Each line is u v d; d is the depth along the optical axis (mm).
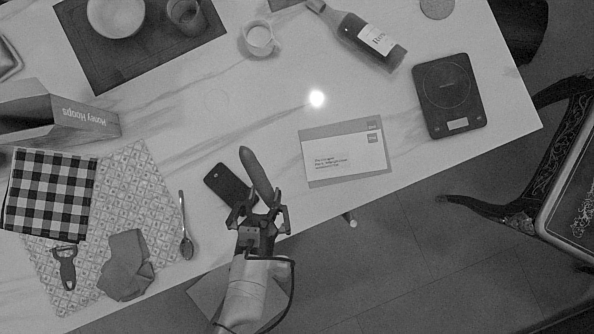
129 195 967
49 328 962
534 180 1131
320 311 1864
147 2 982
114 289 947
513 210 1155
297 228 969
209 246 968
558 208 1011
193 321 1862
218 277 1856
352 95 978
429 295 1866
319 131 974
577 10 1905
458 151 975
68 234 960
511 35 1586
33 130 698
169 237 965
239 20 983
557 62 1898
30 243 964
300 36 982
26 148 970
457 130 958
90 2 920
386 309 1865
